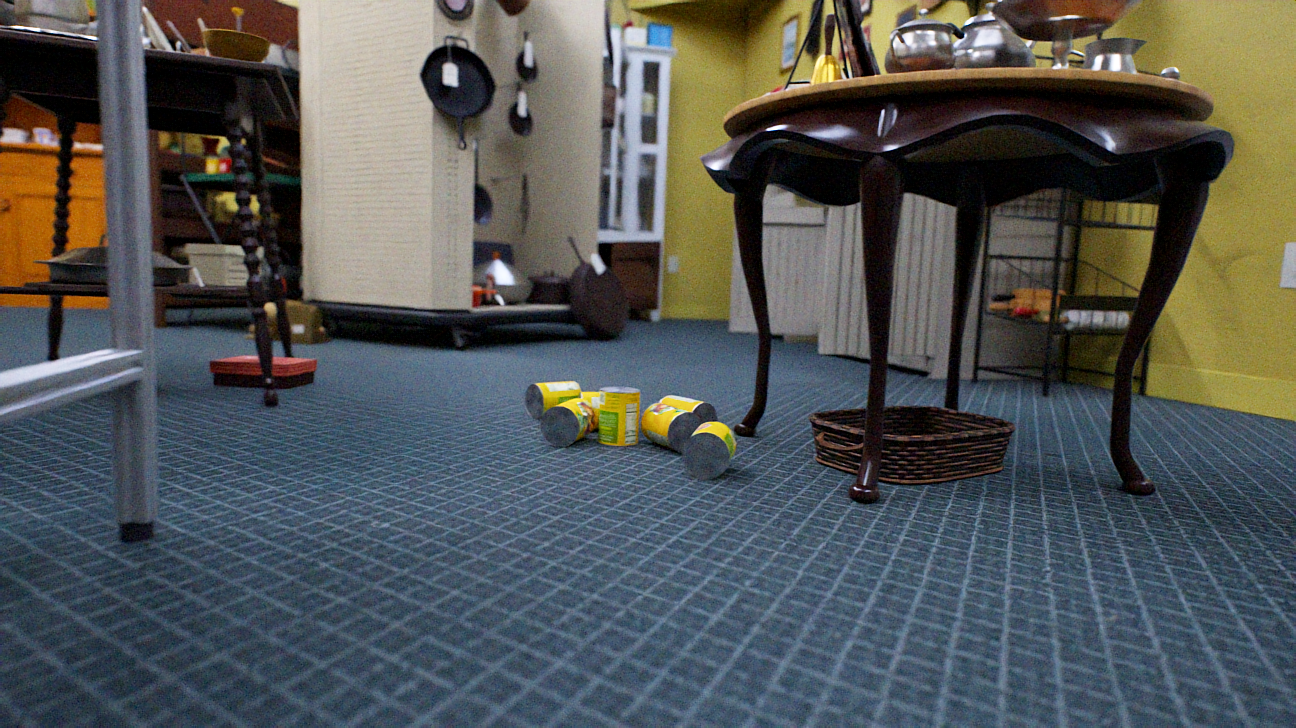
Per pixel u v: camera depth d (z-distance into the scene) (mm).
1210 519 1186
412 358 2810
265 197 2172
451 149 3031
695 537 1003
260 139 2143
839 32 1432
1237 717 638
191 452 1350
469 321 3101
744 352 3509
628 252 5283
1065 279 2872
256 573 842
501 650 689
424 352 3018
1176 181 1245
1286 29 2197
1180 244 1251
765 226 3555
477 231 3914
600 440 1526
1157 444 1749
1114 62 1245
